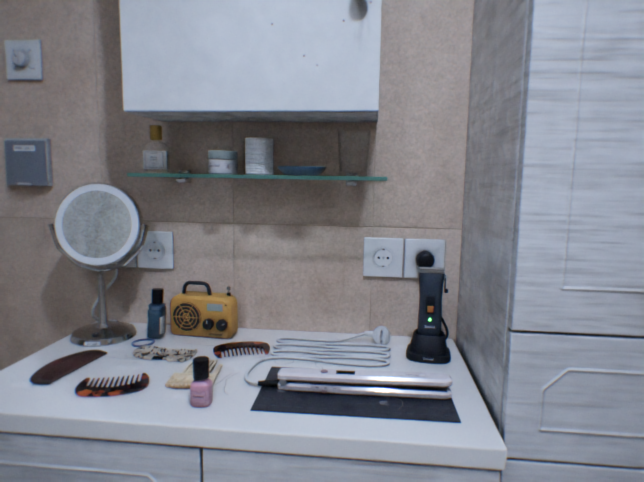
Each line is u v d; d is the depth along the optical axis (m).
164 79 0.856
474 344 0.844
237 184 1.038
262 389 0.763
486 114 0.804
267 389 0.763
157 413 0.688
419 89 0.973
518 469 0.657
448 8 0.947
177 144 1.041
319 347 0.957
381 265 1.018
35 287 1.121
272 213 1.038
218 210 1.050
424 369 0.859
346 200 1.017
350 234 1.025
